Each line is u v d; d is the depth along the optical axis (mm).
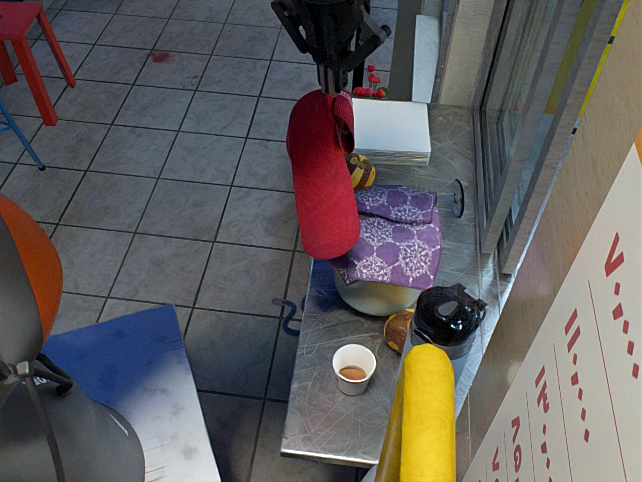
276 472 1852
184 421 894
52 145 2771
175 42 3327
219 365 2079
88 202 2550
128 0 3599
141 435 879
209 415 1963
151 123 2887
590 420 312
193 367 2072
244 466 1861
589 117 404
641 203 282
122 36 3353
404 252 913
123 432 829
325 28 593
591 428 310
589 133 400
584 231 390
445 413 327
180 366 951
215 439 1913
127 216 2504
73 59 3205
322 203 769
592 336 322
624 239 296
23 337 549
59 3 3563
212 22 3467
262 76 3143
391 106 1356
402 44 2703
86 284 2282
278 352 2115
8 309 530
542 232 480
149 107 2962
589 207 386
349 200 788
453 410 334
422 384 337
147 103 2981
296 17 632
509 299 559
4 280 522
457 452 720
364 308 997
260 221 2503
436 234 940
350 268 911
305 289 2290
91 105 2962
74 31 3377
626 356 280
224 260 2369
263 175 2674
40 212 2510
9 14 2660
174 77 3121
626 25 358
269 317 2209
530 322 486
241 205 2558
